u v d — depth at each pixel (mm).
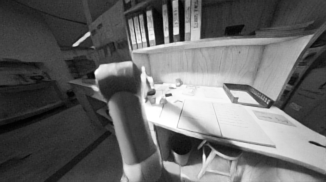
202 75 815
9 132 1225
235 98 473
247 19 502
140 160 145
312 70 916
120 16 925
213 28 619
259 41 415
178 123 383
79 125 1346
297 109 1028
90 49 5556
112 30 1072
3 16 1372
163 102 558
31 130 1220
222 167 704
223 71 718
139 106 158
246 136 272
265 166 396
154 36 595
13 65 1431
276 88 412
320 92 845
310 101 907
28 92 1575
